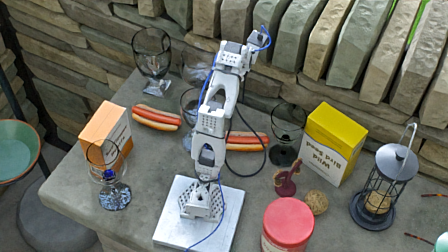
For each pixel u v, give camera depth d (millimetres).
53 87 1919
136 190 1262
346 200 1266
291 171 1214
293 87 1349
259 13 1220
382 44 1174
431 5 1223
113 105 1213
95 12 1469
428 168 1336
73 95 1898
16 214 2002
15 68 1886
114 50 1578
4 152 1515
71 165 1295
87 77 1776
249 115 1398
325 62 1244
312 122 1189
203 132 1094
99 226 1221
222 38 1321
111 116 1195
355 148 1166
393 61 1160
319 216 1240
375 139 1365
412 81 1152
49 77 1885
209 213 1145
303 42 1237
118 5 1434
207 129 1102
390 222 1225
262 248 1165
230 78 1105
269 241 1103
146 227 1210
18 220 1976
